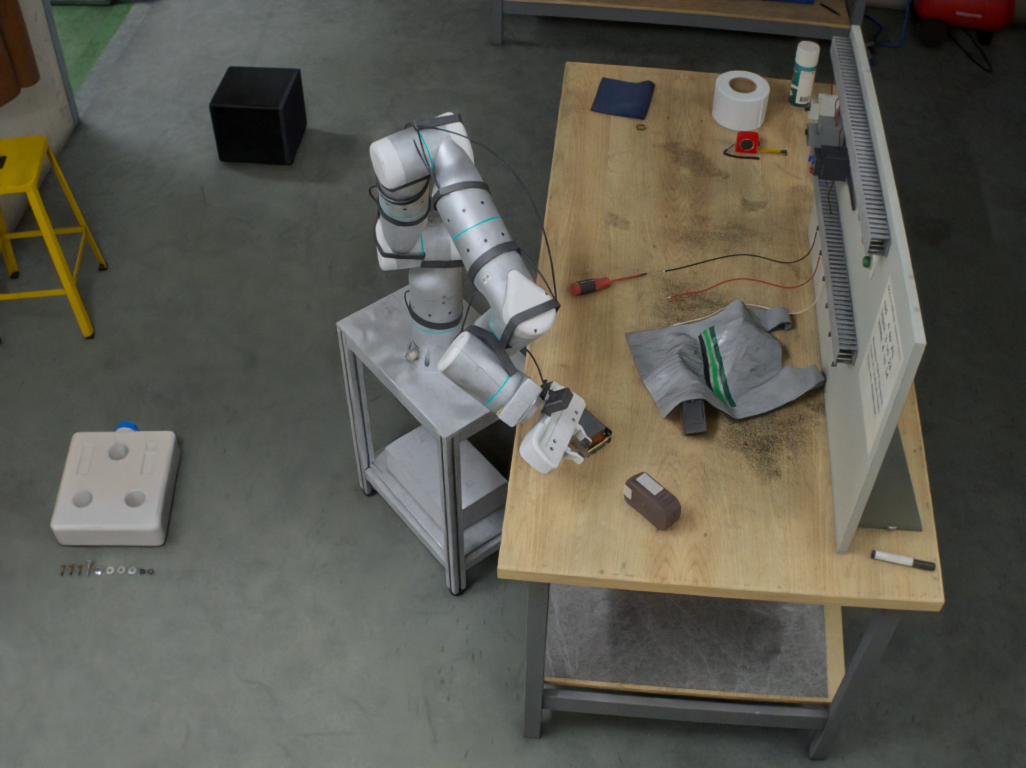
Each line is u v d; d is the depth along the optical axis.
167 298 4.110
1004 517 3.465
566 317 2.804
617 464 2.508
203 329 4.006
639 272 2.910
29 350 3.940
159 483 3.434
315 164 4.619
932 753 2.948
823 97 2.623
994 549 3.386
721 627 2.948
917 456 2.518
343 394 3.808
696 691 2.829
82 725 3.002
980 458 3.622
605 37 5.252
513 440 3.681
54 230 4.043
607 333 2.769
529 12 5.073
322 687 3.102
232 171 4.595
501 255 2.237
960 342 3.968
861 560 2.338
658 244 2.980
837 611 2.977
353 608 3.271
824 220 2.588
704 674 2.858
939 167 4.636
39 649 3.156
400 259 2.639
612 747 2.987
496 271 2.232
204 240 4.317
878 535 2.379
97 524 3.330
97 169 4.621
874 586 2.295
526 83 4.995
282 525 3.460
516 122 4.802
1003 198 4.510
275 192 4.503
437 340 2.847
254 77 4.530
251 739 2.993
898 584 2.297
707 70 5.077
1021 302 4.106
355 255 4.256
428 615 3.258
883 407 2.074
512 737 3.008
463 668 3.146
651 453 2.528
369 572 3.352
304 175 4.572
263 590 3.307
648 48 5.192
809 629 2.939
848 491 2.300
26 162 3.610
